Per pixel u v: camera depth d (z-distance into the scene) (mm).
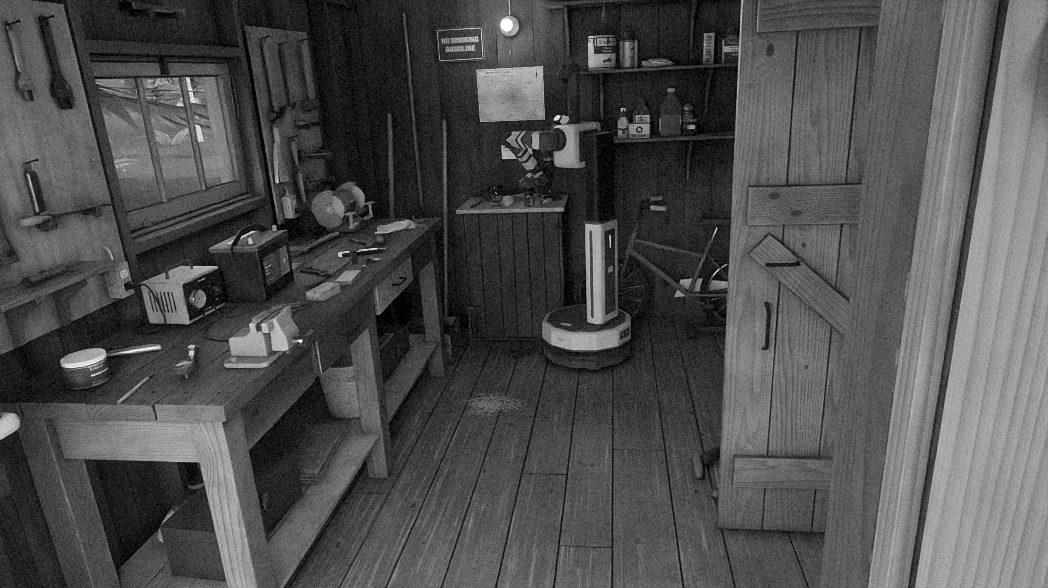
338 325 2355
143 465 2422
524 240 4124
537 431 3226
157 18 2513
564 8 3881
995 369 266
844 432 509
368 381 2769
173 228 2469
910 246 393
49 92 1906
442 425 3328
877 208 442
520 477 2868
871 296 453
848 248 2100
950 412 296
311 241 3286
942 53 326
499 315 4299
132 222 2345
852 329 490
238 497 1760
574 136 3534
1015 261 252
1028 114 242
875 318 447
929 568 318
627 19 4047
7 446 1882
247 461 1803
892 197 418
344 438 2815
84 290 2027
